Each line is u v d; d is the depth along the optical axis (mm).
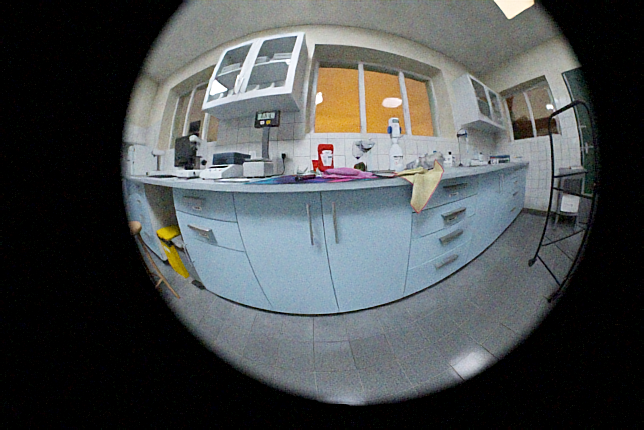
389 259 546
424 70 1605
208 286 260
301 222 466
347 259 501
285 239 446
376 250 532
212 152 836
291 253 447
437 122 1748
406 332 341
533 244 491
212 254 327
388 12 974
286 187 405
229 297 304
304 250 461
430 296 582
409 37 1367
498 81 1439
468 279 606
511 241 758
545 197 755
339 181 445
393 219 554
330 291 472
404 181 503
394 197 557
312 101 1346
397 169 885
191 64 603
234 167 592
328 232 489
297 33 761
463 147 1520
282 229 446
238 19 573
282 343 206
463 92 1375
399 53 1344
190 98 845
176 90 610
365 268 517
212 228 349
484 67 1545
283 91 748
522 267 376
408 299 604
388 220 548
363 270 515
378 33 1294
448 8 708
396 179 496
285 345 200
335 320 461
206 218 343
